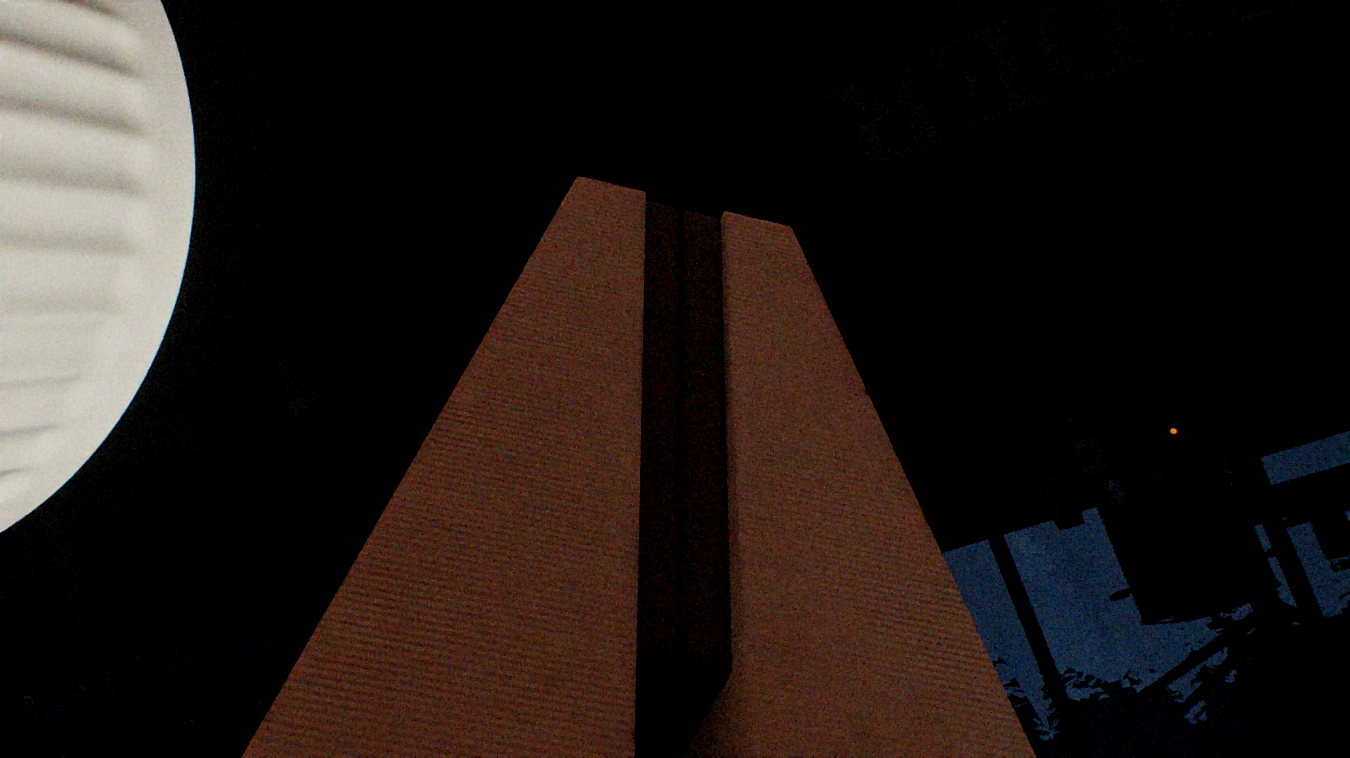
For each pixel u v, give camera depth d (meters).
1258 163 1.508
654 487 0.075
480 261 1.799
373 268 1.848
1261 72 1.505
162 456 5.750
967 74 1.602
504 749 0.061
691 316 0.085
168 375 4.552
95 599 1.712
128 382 0.185
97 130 0.169
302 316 4.409
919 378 1.627
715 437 0.079
